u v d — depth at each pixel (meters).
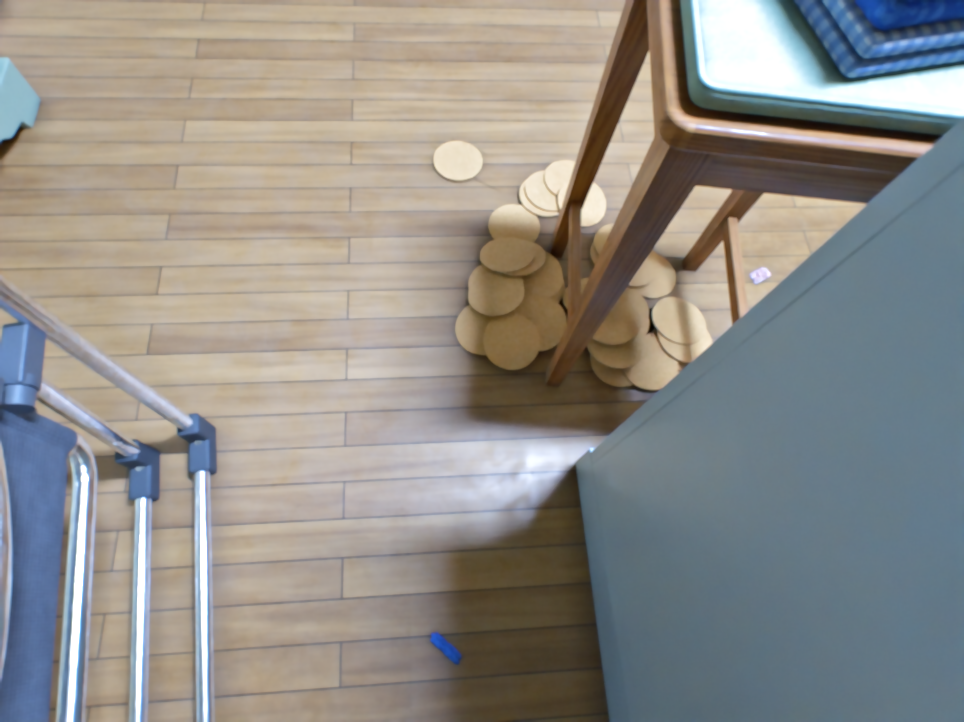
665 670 0.585
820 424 0.344
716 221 0.941
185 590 0.805
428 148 1.135
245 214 1.048
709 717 0.494
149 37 1.198
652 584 0.611
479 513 0.872
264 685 0.767
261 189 1.072
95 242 1.006
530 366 0.970
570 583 0.842
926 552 0.273
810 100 0.390
